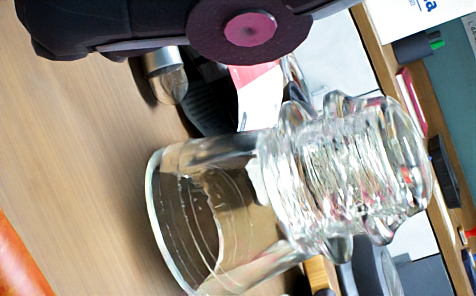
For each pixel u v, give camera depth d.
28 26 0.090
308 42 1.580
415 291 1.691
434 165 1.813
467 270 1.759
